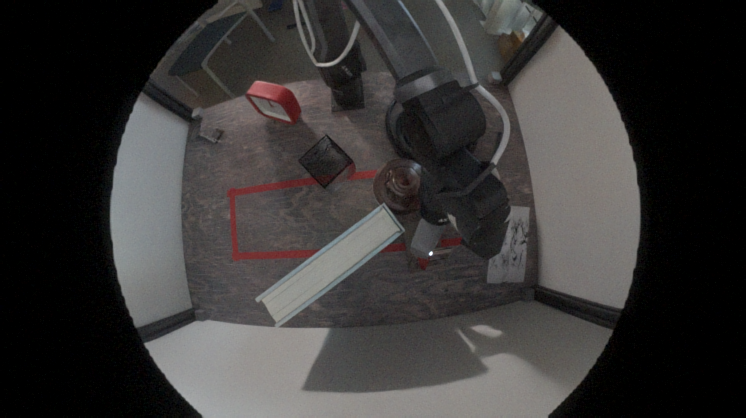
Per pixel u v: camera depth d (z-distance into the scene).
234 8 1.186
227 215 0.518
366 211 0.519
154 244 0.391
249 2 1.182
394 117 0.532
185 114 0.478
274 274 0.510
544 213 0.480
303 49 1.288
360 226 0.280
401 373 0.299
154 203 0.401
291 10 1.321
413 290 0.509
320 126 0.531
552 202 0.445
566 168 0.380
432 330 0.443
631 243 0.180
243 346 0.380
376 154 0.526
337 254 0.279
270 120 0.532
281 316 0.277
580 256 0.349
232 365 0.297
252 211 0.519
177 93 1.284
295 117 0.497
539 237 0.505
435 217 0.298
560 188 0.410
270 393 0.239
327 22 0.282
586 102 0.262
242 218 0.518
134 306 0.245
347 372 0.312
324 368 0.324
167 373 0.167
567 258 0.393
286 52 1.288
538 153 0.474
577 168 0.344
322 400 0.237
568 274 0.386
